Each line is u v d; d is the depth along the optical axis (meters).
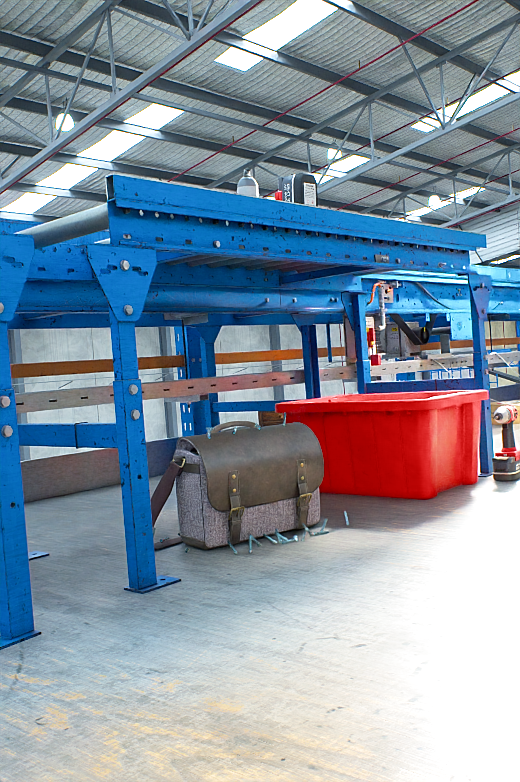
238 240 1.831
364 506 2.267
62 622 1.390
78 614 1.430
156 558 1.818
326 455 2.509
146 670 1.135
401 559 1.648
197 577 1.625
